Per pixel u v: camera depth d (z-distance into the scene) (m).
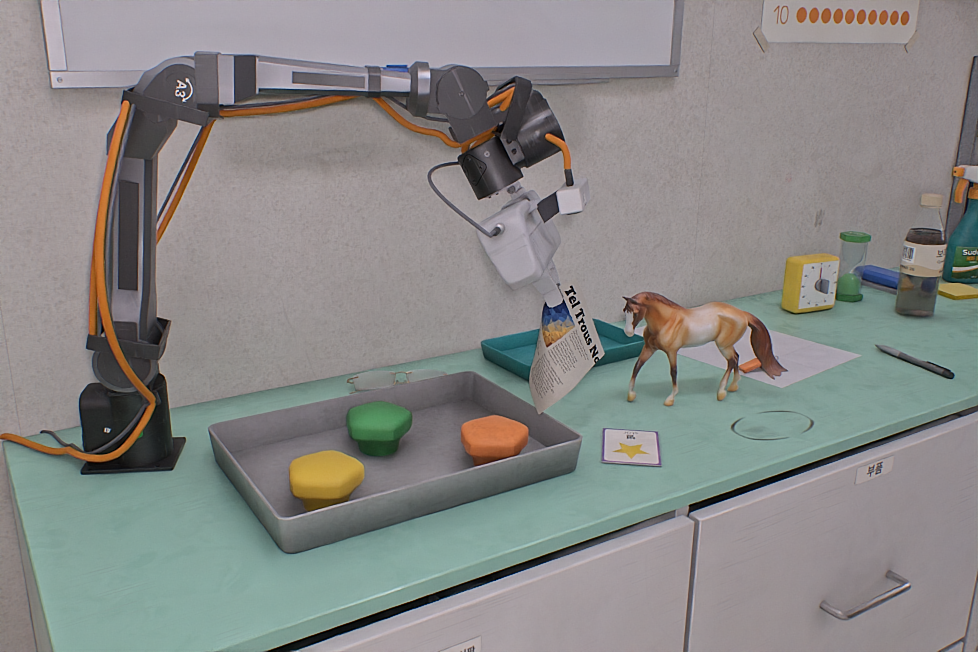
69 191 1.006
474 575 0.804
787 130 1.595
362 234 1.210
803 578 1.052
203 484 0.936
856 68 1.649
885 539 1.127
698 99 1.465
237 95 0.868
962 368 1.288
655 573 0.906
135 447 0.959
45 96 0.969
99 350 0.903
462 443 0.969
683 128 1.464
